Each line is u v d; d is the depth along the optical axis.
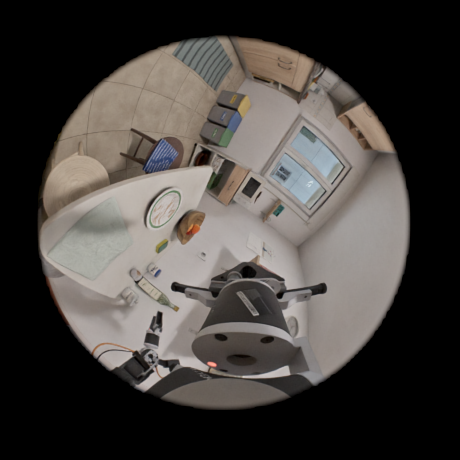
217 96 0.787
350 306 0.388
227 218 1.356
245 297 0.055
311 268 1.213
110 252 0.199
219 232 1.110
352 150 0.667
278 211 1.560
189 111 0.738
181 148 0.594
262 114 1.005
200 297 0.093
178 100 0.540
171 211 0.437
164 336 0.328
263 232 1.548
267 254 1.216
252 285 0.070
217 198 1.523
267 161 1.352
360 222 0.704
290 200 1.551
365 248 0.530
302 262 1.463
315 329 0.548
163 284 0.541
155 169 0.514
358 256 0.588
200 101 0.712
